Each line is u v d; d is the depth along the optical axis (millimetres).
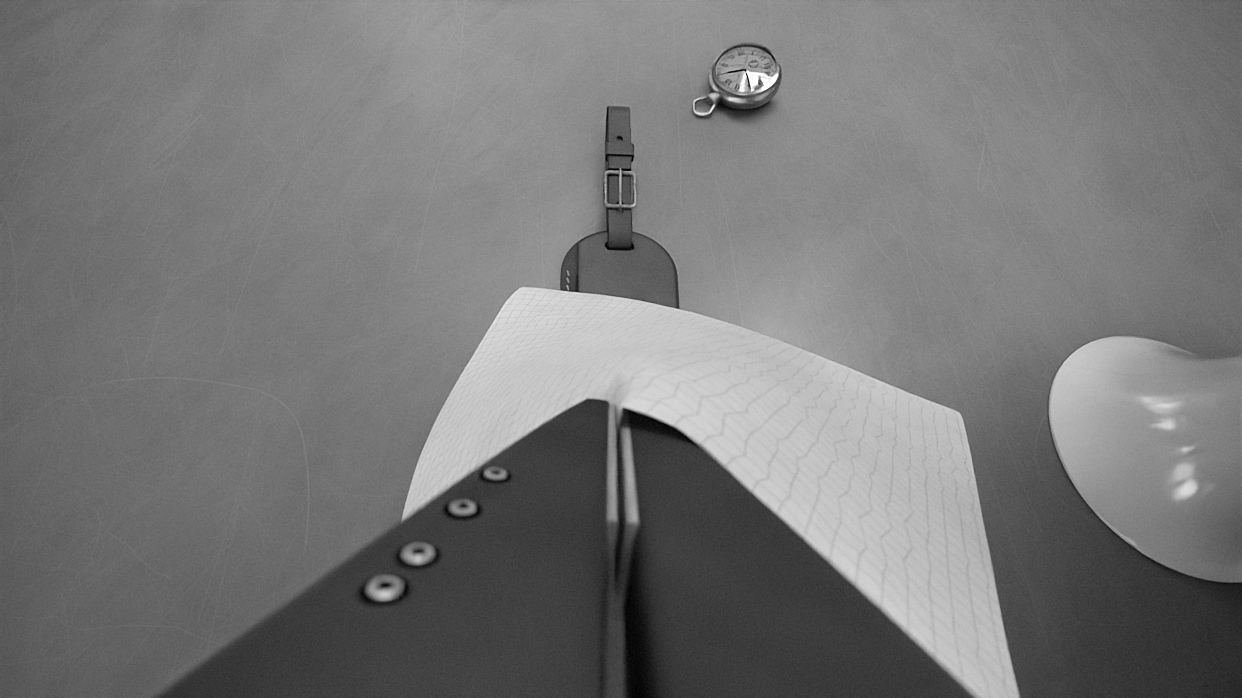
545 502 67
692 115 406
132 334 305
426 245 343
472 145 379
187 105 374
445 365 312
